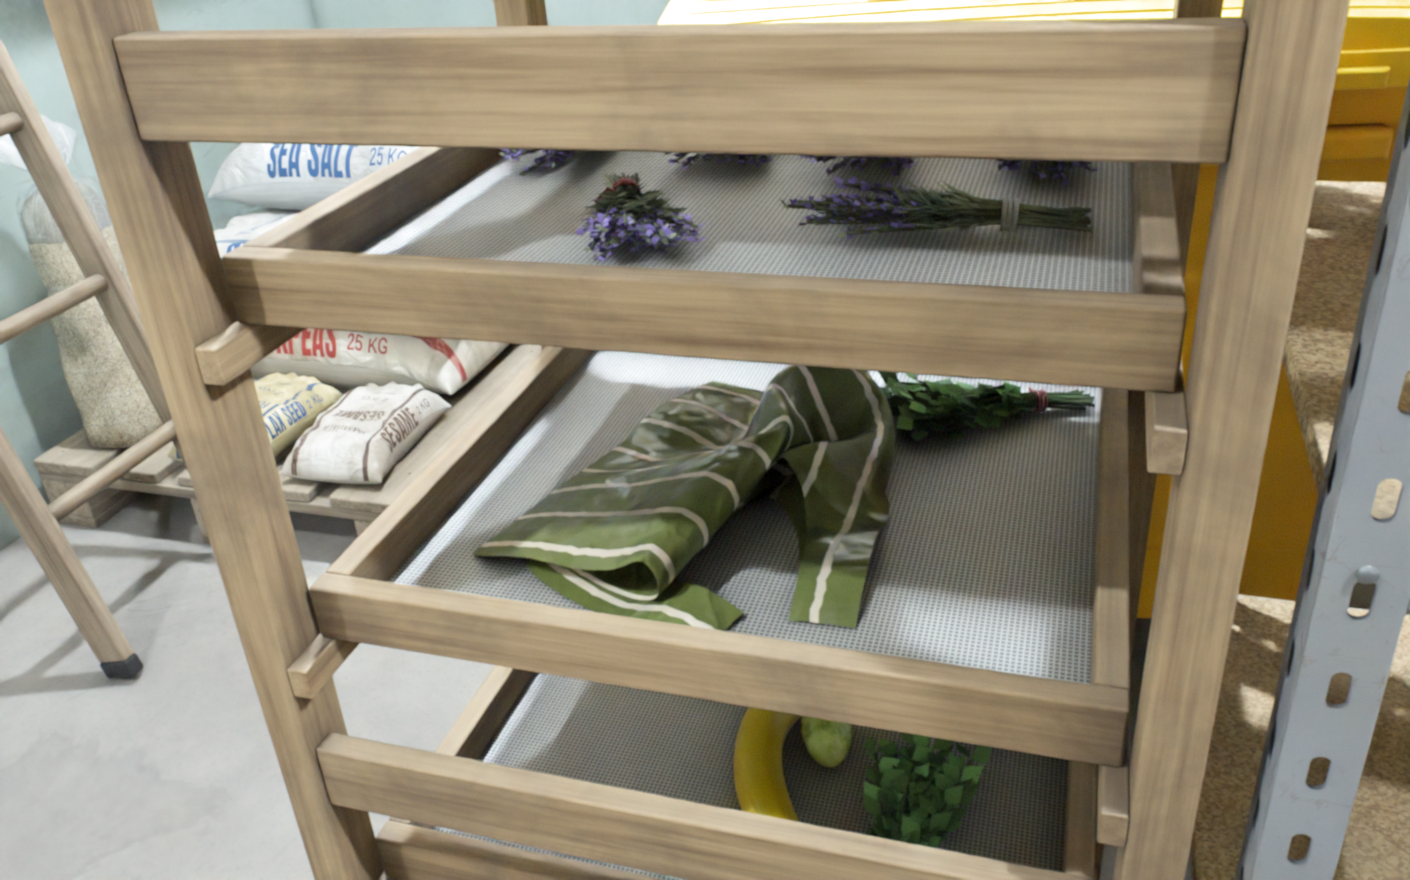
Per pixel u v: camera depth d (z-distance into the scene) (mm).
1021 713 626
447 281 607
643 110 501
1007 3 1310
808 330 558
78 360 2194
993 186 768
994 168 803
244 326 660
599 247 694
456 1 2882
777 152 492
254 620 729
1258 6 411
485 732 971
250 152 2535
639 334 587
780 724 933
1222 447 489
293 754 782
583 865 819
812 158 853
